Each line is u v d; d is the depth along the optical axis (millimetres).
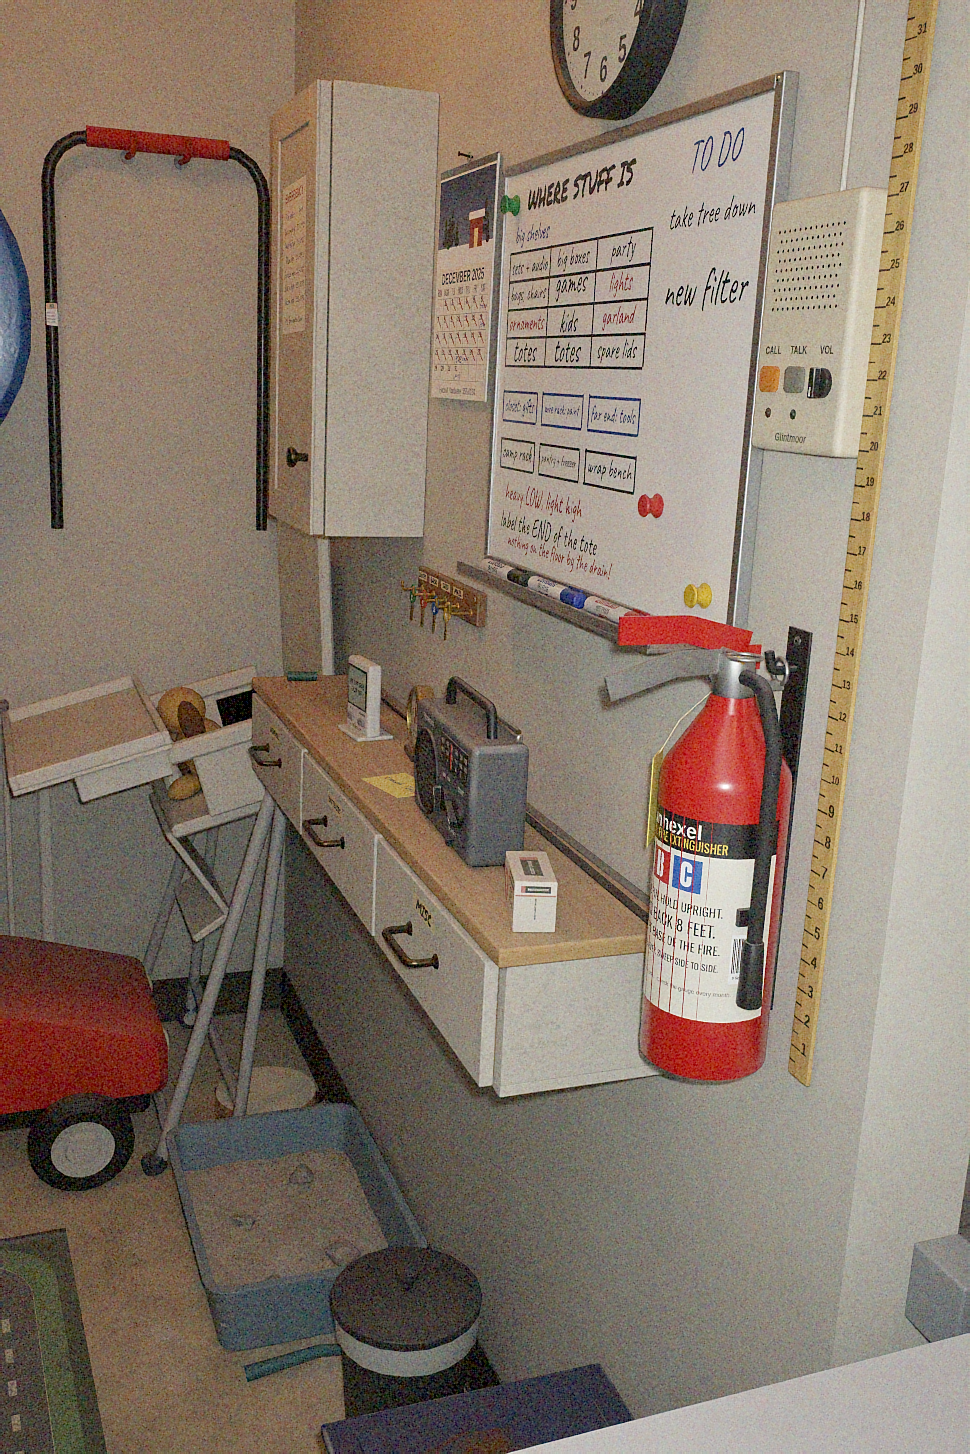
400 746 1910
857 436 1017
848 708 1043
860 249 981
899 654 1001
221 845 3015
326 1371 2013
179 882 2910
